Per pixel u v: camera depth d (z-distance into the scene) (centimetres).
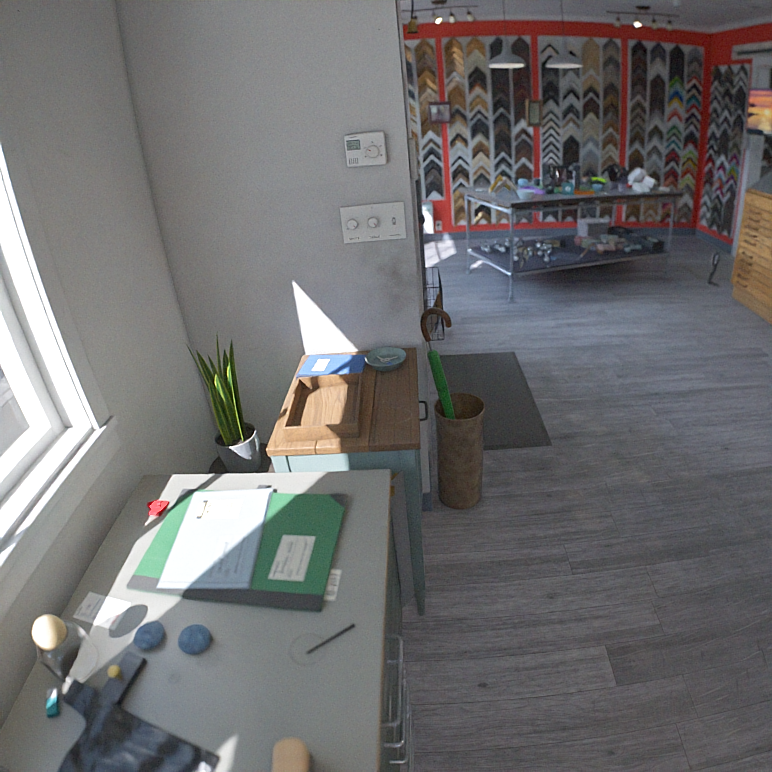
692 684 125.6
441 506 212.4
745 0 312.9
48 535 90.6
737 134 443.7
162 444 148.1
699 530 179.6
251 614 86.4
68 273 104.6
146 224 141.8
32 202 88.6
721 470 207.6
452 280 470.3
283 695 71.7
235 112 131.6
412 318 165.3
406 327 167.0
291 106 130.9
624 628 148.6
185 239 152.4
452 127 534.1
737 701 116.7
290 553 98.3
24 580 81.2
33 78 85.5
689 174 539.4
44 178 93.8
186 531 104.5
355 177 141.8
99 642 80.2
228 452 152.4
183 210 147.3
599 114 512.5
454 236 603.8
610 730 119.1
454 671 144.5
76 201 106.4
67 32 94.3
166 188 143.4
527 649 148.1
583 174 551.6
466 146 542.8
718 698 119.3
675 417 248.4
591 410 263.1
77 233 107.6
